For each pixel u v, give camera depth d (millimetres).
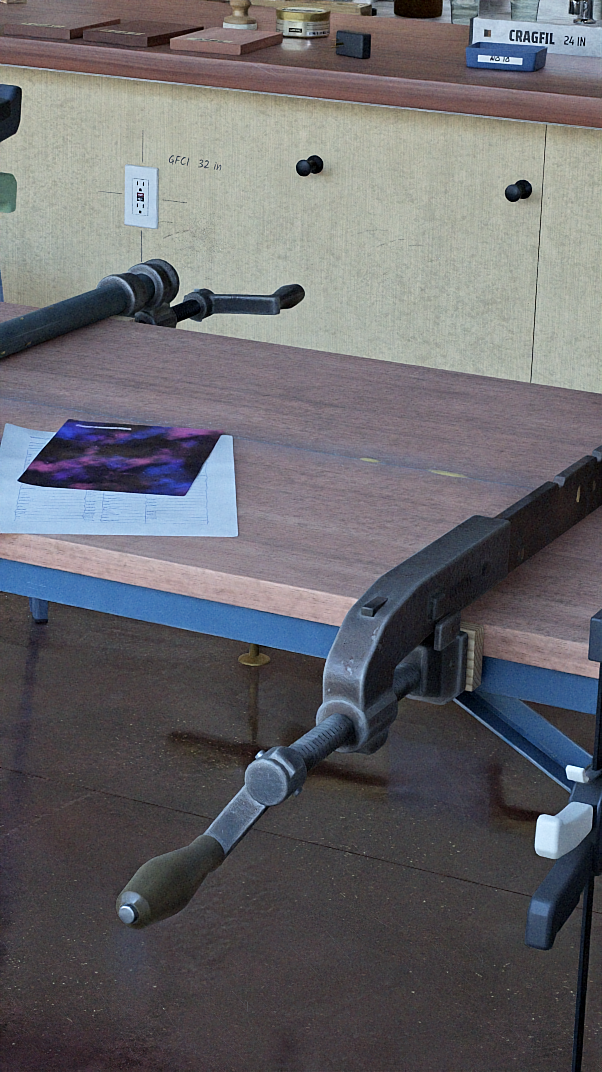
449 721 4576
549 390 2601
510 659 1949
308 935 3783
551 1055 3474
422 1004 3596
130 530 2136
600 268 4515
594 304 4538
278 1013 3560
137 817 4154
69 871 3960
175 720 4543
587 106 4330
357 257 4724
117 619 5018
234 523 2162
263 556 2085
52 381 2577
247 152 4769
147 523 2155
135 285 2853
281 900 3888
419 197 4636
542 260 4561
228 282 4860
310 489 2260
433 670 1926
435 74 4508
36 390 2544
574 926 3836
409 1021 3550
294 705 4626
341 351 4791
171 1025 3520
